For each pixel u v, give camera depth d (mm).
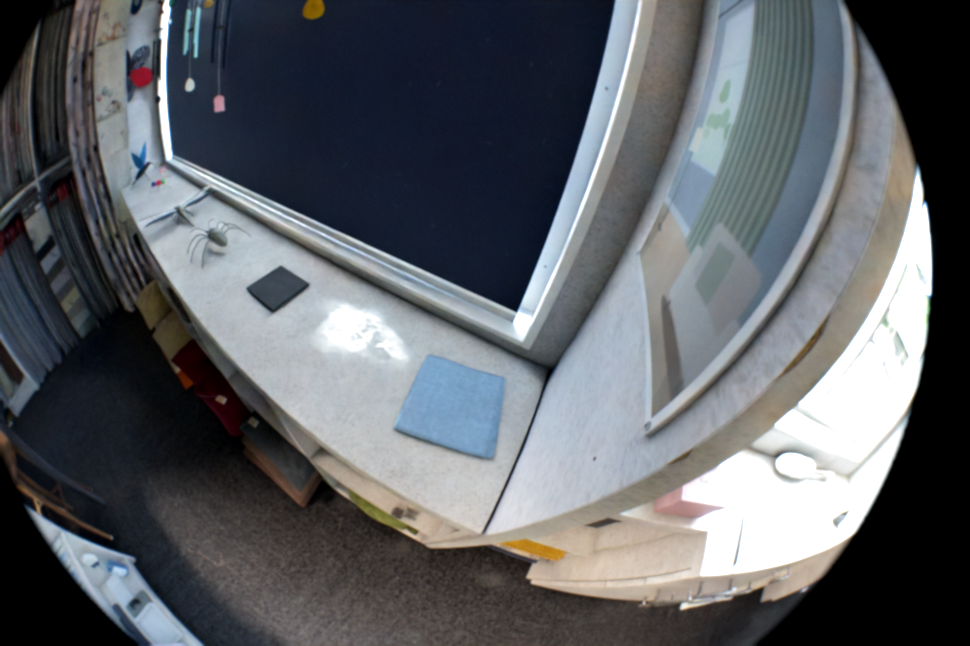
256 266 597
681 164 198
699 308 116
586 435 200
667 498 279
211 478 760
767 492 245
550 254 500
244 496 761
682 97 223
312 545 697
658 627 341
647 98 246
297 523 750
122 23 349
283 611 431
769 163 72
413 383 447
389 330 529
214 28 377
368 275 616
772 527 167
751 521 209
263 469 827
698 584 207
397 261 596
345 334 503
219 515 653
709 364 90
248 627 304
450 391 441
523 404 446
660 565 272
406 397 429
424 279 584
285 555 630
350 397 411
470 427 399
